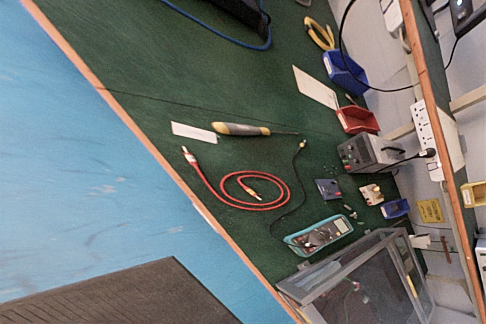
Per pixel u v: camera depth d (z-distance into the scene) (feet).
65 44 0.668
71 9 0.687
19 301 1.361
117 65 0.758
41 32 1.572
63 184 1.565
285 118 1.374
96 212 1.676
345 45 2.288
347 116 1.999
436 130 1.196
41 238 1.461
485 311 1.903
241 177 1.069
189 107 0.929
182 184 0.873
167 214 2.036
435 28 1.581
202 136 0.954
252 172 1.135
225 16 1.123
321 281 1.045
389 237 1.683
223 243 2.412
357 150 1.627
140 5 0.834
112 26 0.761
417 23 1.033
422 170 2.591
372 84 2.352
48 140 1.536
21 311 1.362
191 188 0.896
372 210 2.177
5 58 1.437
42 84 1.546
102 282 1.651
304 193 1.415
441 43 1.755
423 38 1.115
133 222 1.839
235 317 2.411
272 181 1.231
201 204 0.919
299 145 1.446
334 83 1.901
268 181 1.209
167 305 1.946
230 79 1.101
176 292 2.009
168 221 2.035
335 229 1.517
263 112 1.241
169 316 1.946
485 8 1.026
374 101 2.459
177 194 2.120
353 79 1.925
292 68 1.486
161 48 0.873
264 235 1.145
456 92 1.890
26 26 1.521
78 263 1.574
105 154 1.756
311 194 1.480
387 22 1.041
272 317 2.786
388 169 2.224
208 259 2.269
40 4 0.638
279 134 1.317
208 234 2.300
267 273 1.130
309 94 1.598
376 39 2.055
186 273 2.090
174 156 0.862
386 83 2.245
